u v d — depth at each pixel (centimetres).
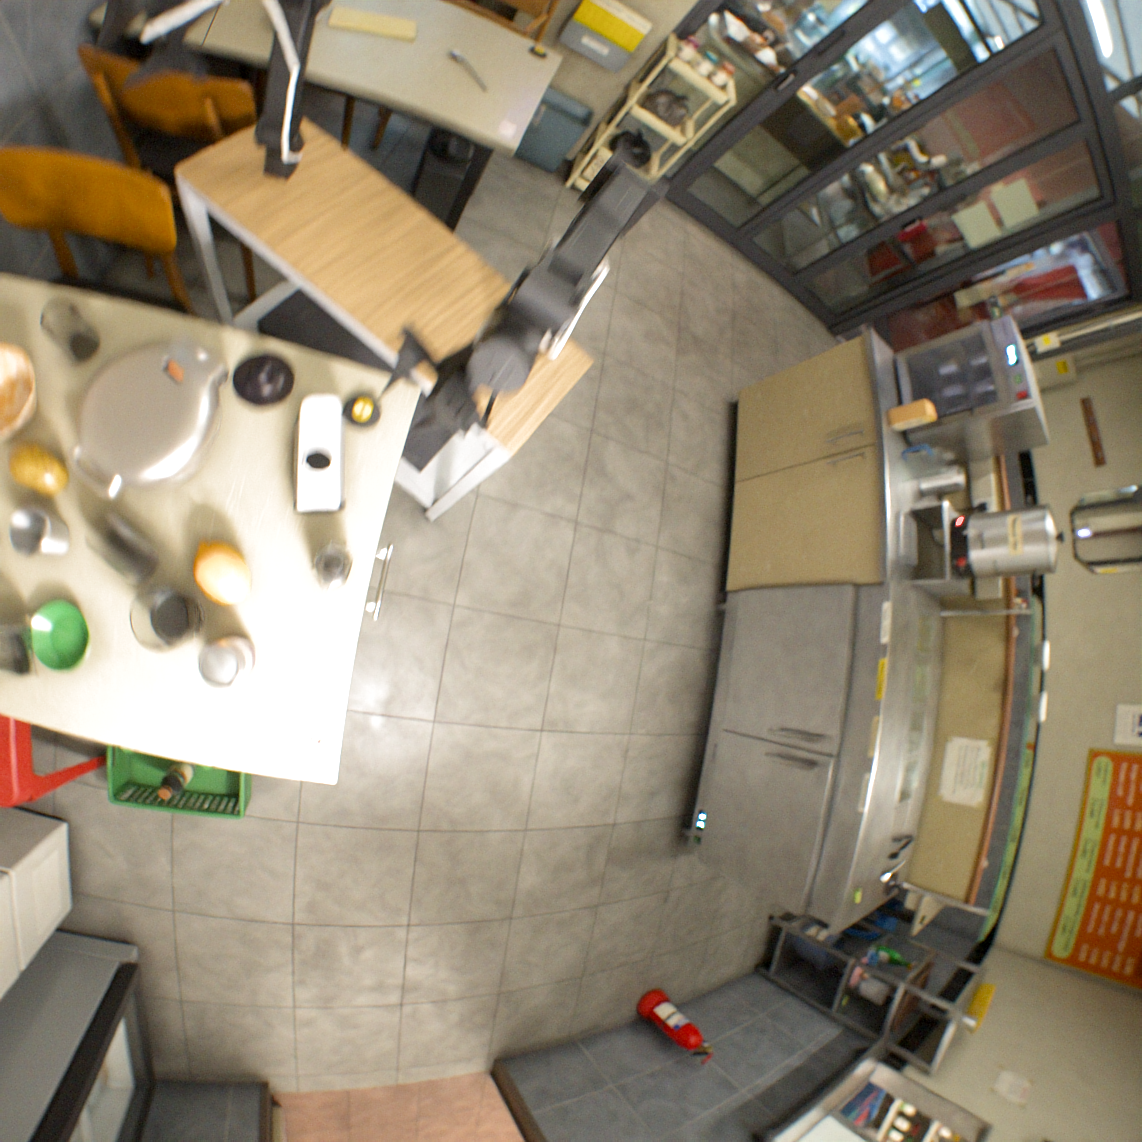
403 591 141.0
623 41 121.1
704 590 203.9
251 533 60.4
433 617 145.0
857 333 329.8
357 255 68.8
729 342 233.4
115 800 79.9
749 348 242.3
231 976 94.0
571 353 89.3
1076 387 230.3
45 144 46.7
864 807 114.4
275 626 61.1
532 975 145.3
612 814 170.5
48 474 40.3
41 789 58.3
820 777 131.6
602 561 178.4
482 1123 121.2
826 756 132.2
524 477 165.3
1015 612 124.6
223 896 99.6
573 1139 93.4
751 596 179.9
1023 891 192.2
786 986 186.7
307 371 65.8
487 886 142.5
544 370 85.8
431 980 126.5
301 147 56.7
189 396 49.6
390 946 122.3
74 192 43.2
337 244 66.9
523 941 145.8
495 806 148.0
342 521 67.5
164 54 22.1
